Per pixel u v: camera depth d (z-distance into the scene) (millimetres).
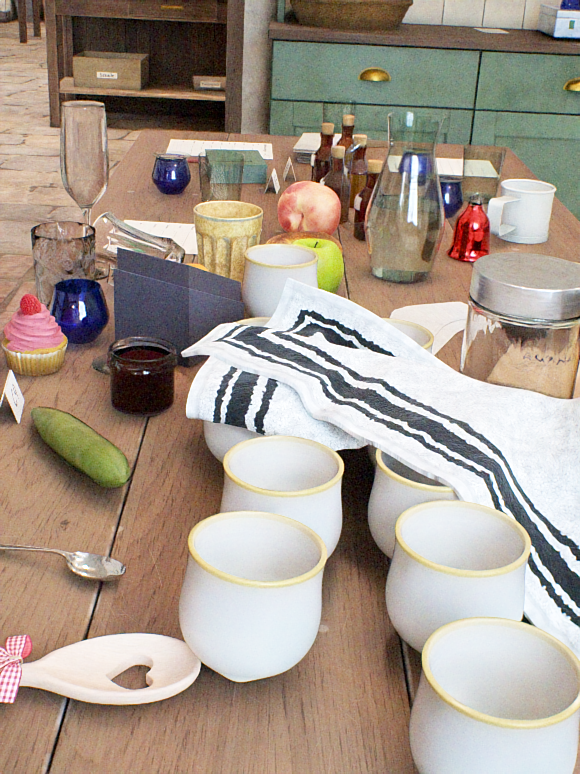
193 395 817
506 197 1538
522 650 571
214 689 634
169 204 1677
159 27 6420
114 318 1112
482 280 939
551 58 3165
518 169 2052
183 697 626
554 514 738
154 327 1084
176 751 585
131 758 579
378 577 750
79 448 837
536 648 565
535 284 921
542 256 999
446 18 3512
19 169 5103
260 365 850
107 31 6431
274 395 815
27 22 11468
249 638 599
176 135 2198
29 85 7485
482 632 572
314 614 620
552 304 914
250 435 835
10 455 889
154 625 688
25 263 3771
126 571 742
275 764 580
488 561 691
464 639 571
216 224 1248
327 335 948
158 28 6422
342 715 618
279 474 772
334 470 736
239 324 921
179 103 6607
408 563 632
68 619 688
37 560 749
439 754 524
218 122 6522
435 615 627
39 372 1039
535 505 738
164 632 681
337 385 834
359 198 1516
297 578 596
